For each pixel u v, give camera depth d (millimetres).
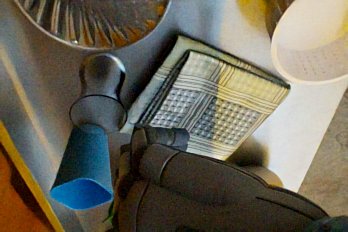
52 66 389
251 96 432
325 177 2317
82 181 455
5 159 420
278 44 392
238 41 391
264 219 132
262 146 544
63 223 551
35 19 254
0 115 360
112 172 552
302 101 477
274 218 132
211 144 487
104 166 424
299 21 374
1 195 402
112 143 499
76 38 272
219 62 390
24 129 421
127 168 188
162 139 209
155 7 262
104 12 283
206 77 403
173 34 375
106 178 416
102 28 279
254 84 419
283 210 133
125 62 395
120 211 173
